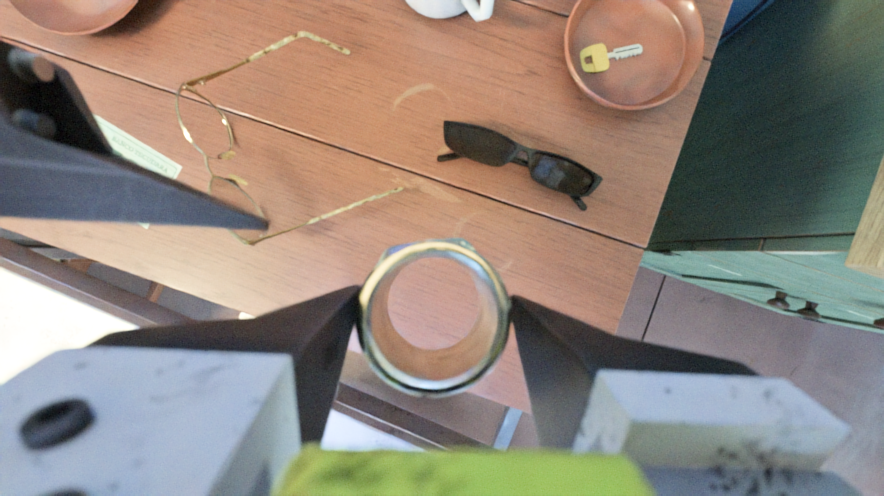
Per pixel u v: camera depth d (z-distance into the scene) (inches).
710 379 2.44
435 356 5.06
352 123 11.65
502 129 11.45
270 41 11.75
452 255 4.03
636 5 10.94
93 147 3.34
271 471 2.08
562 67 11.36
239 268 11.85
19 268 11.49
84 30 11.31
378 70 11.61
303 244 11.75
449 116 11.52
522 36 11.40
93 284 12.53
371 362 3.92
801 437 2.14
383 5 11.58
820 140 15.52
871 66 14.37
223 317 42.27
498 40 11.43
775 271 19.71
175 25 11.88
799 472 2.24
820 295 21.96
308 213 11.74
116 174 2.72
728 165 20.95
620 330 40.33
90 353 2.12
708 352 39.94
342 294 4.07
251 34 11.77
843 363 39.34
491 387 11.52
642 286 40.20
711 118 24.29
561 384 3.00
